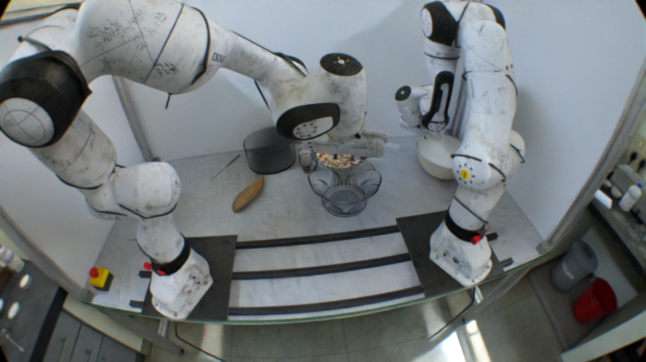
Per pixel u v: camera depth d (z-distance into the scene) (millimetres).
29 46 94
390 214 832
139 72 191
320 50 933
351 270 669
